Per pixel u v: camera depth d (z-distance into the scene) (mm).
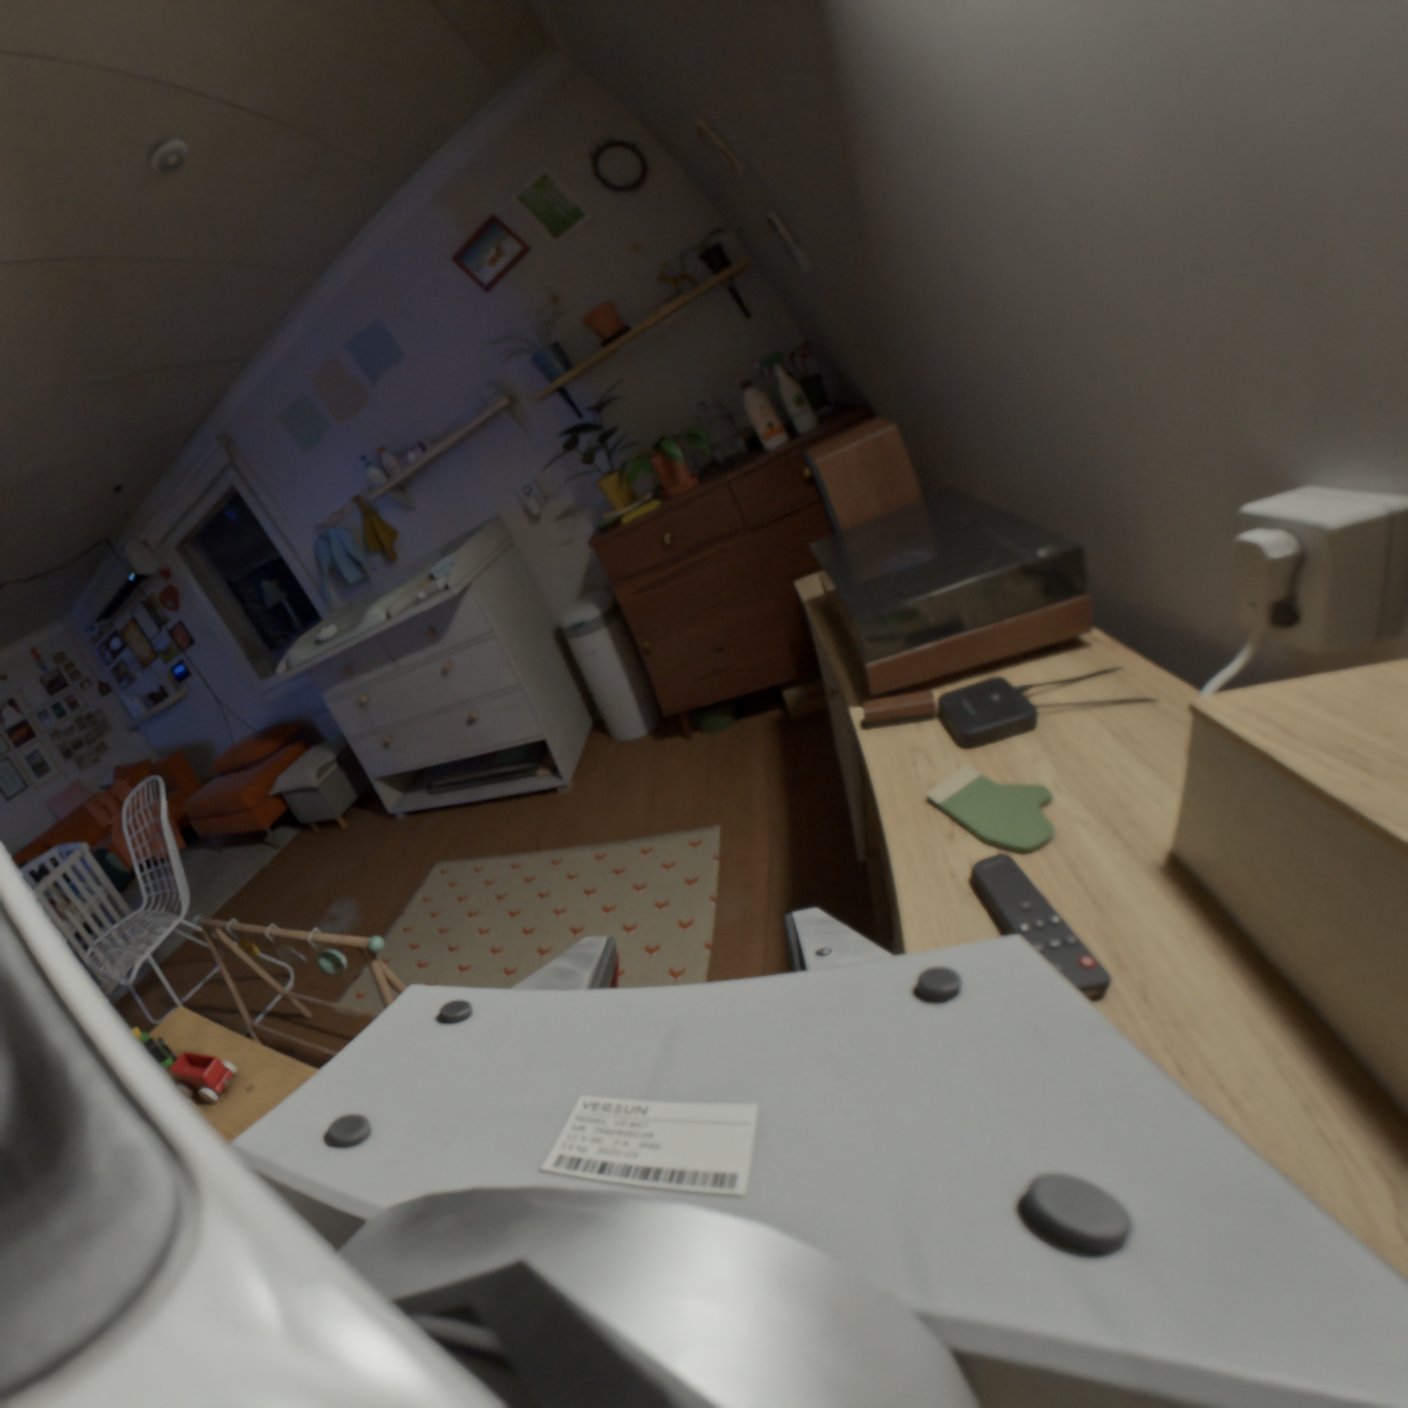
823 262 373
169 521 3275
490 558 1703
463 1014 78
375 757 2336
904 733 300
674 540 1136
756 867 820
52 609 4572
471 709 1840
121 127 773
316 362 2077
